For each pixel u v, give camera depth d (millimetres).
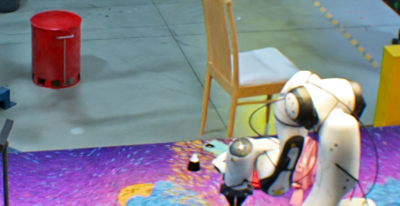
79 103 6043
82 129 5745
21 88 6231
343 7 7496
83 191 3529
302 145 2812
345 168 2570
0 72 6443
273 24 7180
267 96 5736
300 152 2829
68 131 5723
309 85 2628
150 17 7297
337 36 6982
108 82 6308
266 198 3477
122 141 5615
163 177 3613
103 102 6055
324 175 2598
